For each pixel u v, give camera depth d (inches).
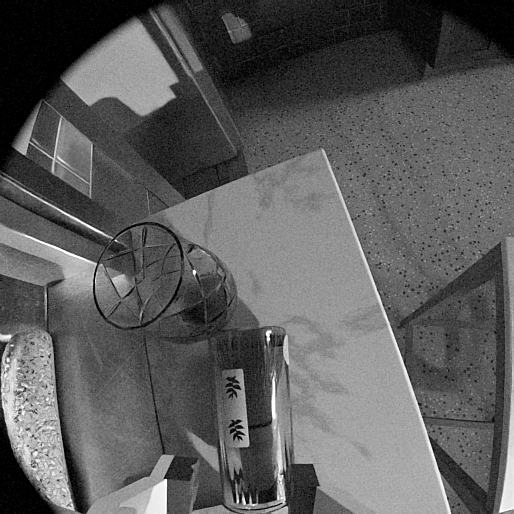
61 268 11.83
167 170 56.40
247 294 10.71
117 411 10.74
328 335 9.80
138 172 14.44
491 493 12.03
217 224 11.62
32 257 10.36
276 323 10.25
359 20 56.20
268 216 11.24
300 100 59.19
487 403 40.53
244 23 51.68
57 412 10.95
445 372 42.73
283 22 53.52
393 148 52.45
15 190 7.12
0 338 13.08
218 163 58.75
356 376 9.34
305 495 3.81
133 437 10.38
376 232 49.59
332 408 9.27
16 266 10.45
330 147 55.07
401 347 44.80
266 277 10.70
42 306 12.74
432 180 49.63
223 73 61.55
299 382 9.65
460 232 46.75
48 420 10.34
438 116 52.16
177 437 10.05
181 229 11.92
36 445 9.46
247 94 62.60
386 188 50.98
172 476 3.62
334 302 10.00
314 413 9.34
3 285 13.85
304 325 10.03
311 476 4.05
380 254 48.63
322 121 56.83
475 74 52.76
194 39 40.63
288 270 10.59
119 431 10.54
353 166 53.20
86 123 10.93
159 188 16.35
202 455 9.74
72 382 11.46
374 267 48.35
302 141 56.64
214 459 9.63
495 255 14.47
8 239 7.43
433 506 8.03
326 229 10.65
